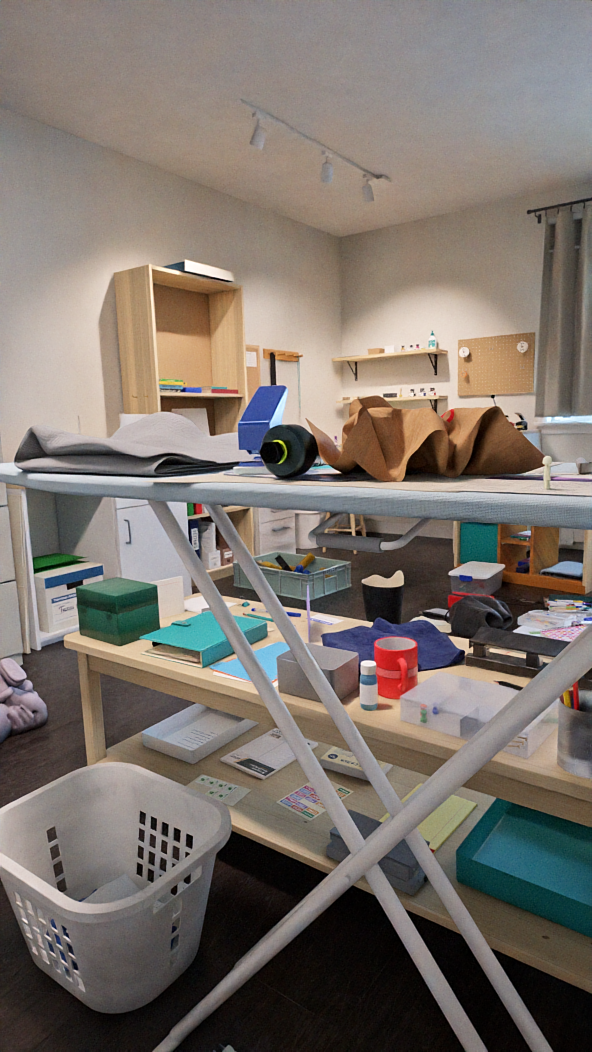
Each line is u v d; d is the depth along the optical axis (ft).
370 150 12.072
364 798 4.814
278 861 4.748
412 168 13.005
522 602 11.108
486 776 3.375
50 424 11.112
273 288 15.626
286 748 5.538
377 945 3.962
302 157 12.297
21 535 9.085
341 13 7.980
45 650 9.429
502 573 12.535
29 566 9.236
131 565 10.634
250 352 15.062
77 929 3.342
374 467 2.001
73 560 10.677
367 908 4.264
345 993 3.637
